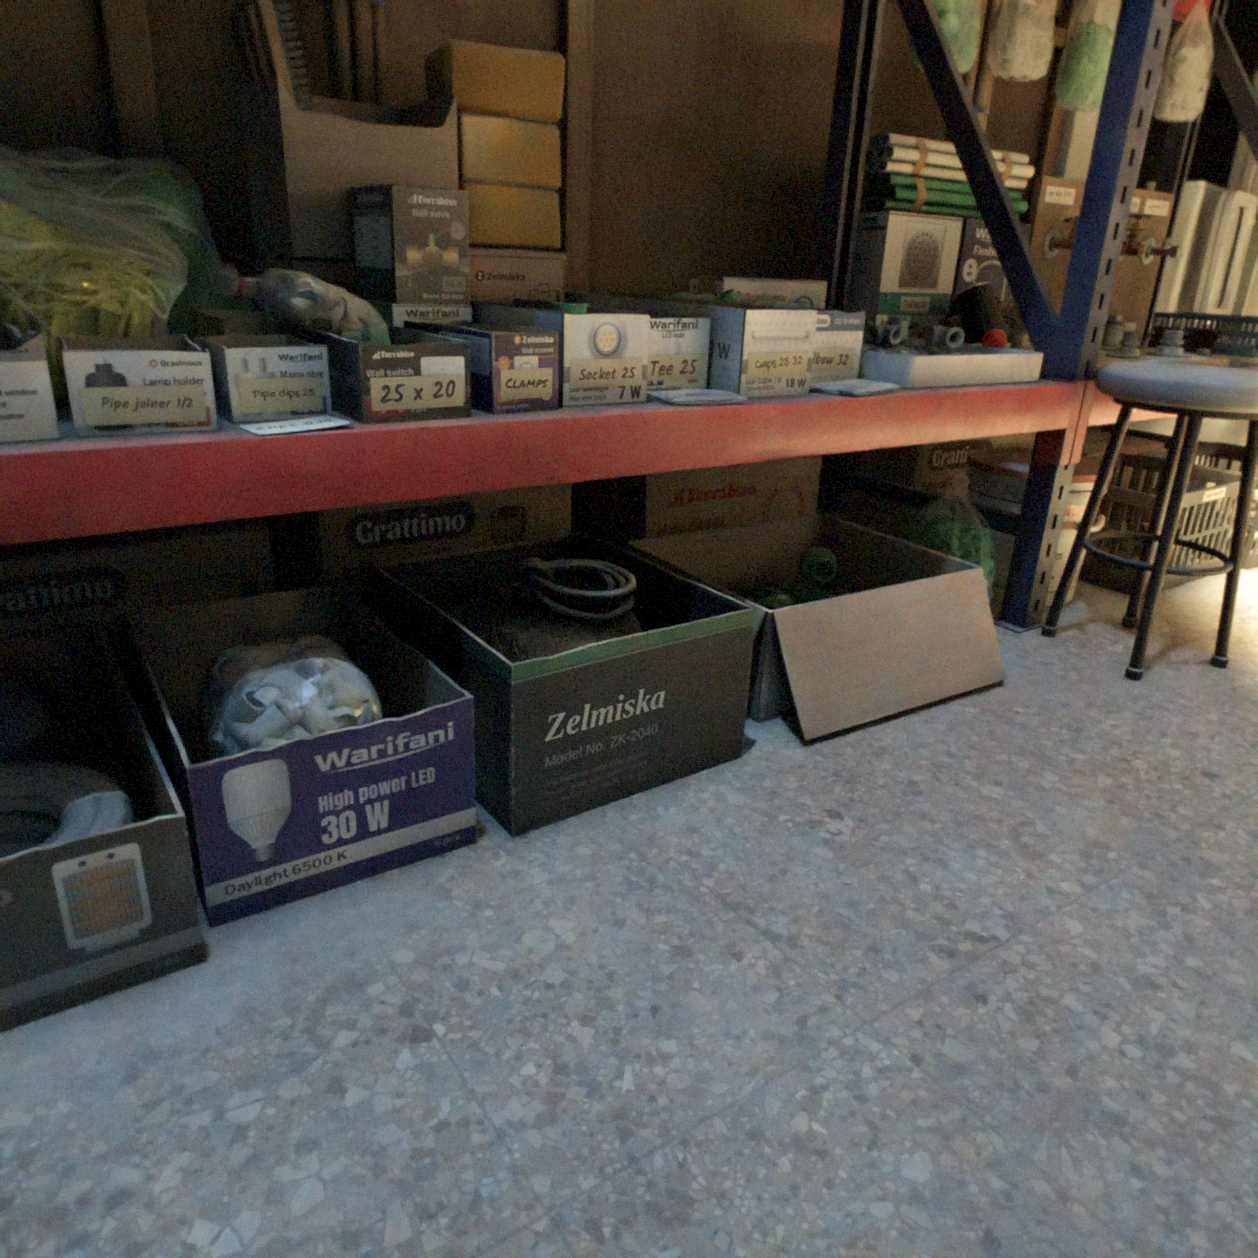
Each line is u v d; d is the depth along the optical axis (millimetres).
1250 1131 683
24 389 725
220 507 798
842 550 1651
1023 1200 625
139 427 780
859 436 1224
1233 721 1323
